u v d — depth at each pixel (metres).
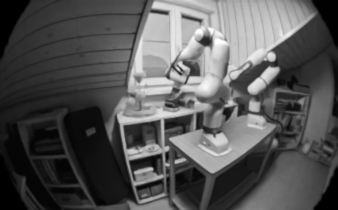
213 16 1.377
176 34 1.299
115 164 1.001
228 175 1.167
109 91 1.052
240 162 1.687
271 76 0.850
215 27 1.403
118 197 0.940
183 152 0.760
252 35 1.068
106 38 0.535
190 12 1.304
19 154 0.425
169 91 1.231
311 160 1.113
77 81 0.783
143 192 1.093
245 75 1.554
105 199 0.816
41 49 0.368
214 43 0.620
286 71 1.729
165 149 1.059
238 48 1.281
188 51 0.796
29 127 0.639
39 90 0.646
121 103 1.122
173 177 0.987
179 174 1.452
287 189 0.893
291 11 0.527
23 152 0.467
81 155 0.741
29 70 0.417
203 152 0.735
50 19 0.262
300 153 1.450
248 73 1.502
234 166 1.293
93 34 0.480
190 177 1.281
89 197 0.841
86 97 0.968
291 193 0.790
